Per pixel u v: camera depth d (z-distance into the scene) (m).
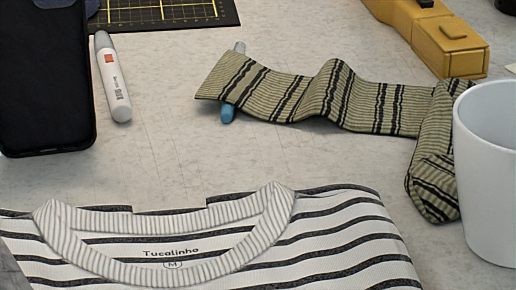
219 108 0.886
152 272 0.679
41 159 0.821
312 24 1.019
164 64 0.951
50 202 0.745
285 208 0.739
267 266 0.679
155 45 0.983
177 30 1.009
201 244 0.714
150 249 0.710
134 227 0.730
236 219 0.735
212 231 0.726
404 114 0.867
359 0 1.065
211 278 0.672
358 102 0.882
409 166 0.790
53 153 0.826
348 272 0.663
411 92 0.898
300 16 1.034
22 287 0.648
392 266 0.653
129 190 0.786
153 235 0.724
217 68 0.906
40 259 0.688
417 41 0.957
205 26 1.011
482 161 0.662
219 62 0.913
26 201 0.774
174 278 0.673
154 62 0.955
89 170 0.808
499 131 0.734
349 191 0.740
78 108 0.821
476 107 0.719
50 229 0.719
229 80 0.891
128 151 0.831
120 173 0.805
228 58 0.920
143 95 0.904
